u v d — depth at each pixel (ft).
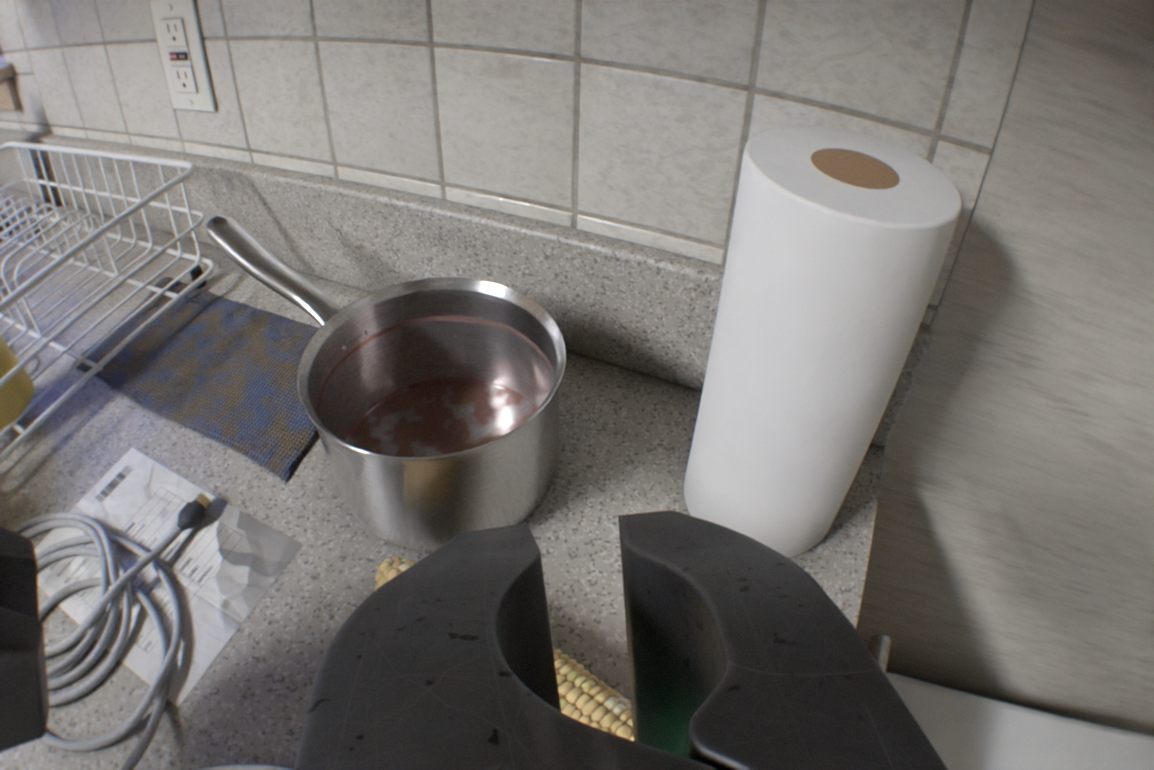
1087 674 1.715
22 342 1.738
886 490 1.640
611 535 1.313
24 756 0.854
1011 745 1.667
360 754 0.205
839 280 0.841
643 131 1.341
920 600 1.835
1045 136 0.981
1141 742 1.575
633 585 0.379
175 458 1.423
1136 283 1.036
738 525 1.221
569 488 1.401
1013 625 1.730
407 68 1.468
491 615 0.295
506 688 0.240
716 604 0.285
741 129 1.250
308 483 1.390
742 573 0.313
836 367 0.931
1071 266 1.092
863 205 0.806
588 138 1.403
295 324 1.791
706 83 1.225
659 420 1.549
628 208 1.471
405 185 1.695
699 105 1.255
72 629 1.069
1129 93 0.855
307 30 1.505
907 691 1.857
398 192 1.682
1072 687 1.782
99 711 0.954
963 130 1.053
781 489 1.119
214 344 1.721
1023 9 0.873
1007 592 1.663
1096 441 1.271
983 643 1.834
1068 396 1.248
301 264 1.964
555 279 1.592
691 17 1.149
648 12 1.176
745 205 0.918
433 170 1.628
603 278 1.531
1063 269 1.104
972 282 1.217
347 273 1.897
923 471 1.551
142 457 1.418
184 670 1.042
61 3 1.797
